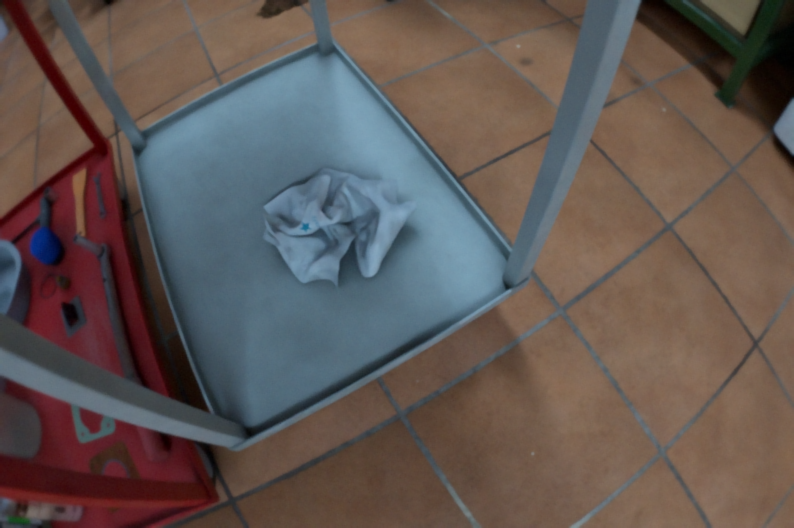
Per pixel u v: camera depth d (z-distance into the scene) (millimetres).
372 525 564
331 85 801
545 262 757
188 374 675
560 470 592
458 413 644
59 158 938
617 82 978
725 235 770
